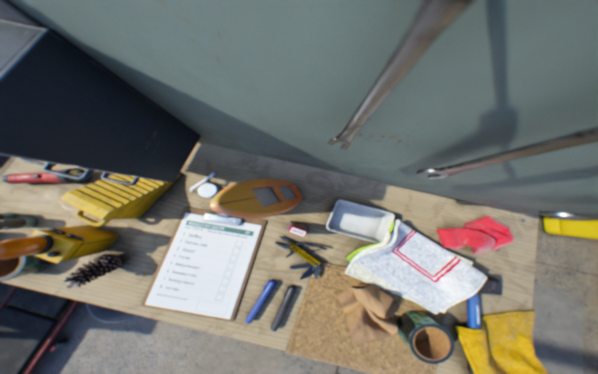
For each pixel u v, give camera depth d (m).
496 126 0.128
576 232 1.123
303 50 0.101
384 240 0.399
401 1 0.069
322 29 0.087
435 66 0.093
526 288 0.442
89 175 0.227
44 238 0.344
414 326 0.373
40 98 0.138
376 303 0.373
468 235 0.436
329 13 0.079
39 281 0.413
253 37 0.100
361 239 0.457
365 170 0.322
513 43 0.075
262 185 0.313
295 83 0.131
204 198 0.468
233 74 0.136
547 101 0.099
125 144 0.211
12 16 0.123
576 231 1.124
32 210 0.448
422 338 0.407
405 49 0.068
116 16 0.107
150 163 0.254
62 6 0.108
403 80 0.106
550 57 0.077
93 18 0.112
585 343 1.117
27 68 0.127
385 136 0.180
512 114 0.114
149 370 1.017
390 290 0.422
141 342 1.047
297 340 0.398
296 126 0.203
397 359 0.396
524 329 0.416
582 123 0.108
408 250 0.432
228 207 0.203
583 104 0.096
